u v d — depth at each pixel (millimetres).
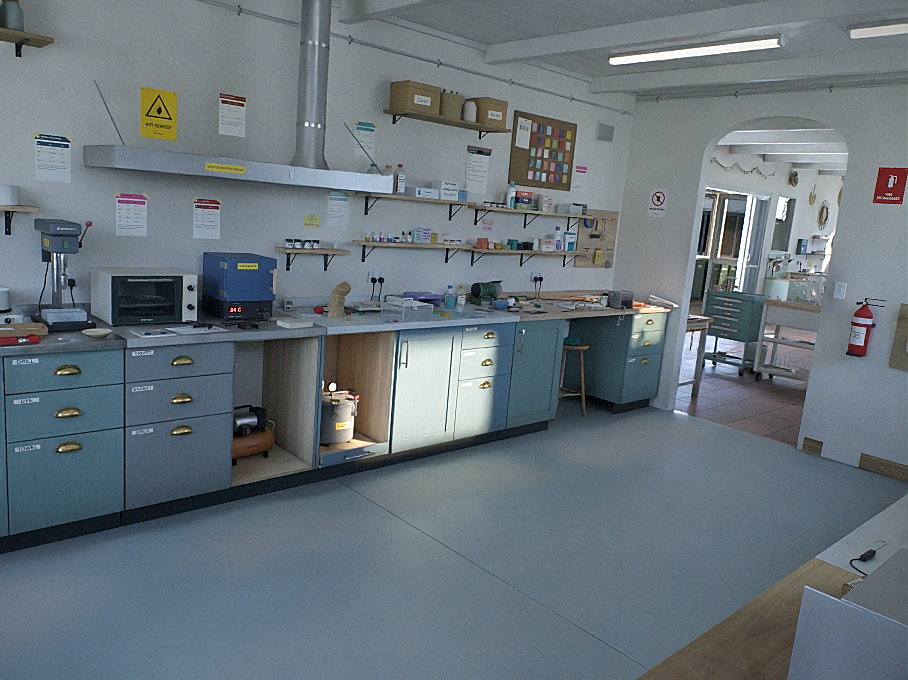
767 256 12776
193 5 3573
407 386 4202
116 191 3494
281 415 4080
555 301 5679
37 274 3330
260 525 3383
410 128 4616
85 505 3071
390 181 4028
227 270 3549
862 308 4846
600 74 5573
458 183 4793
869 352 4919
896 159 4728
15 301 3290
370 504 3720
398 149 4584
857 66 4277
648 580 3170
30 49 3146
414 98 4343
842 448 5086
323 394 4182
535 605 2890
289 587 2870
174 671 2318
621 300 5504
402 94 4344
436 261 4981
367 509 3657
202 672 2324
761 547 3600
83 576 2825
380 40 4341
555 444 4956
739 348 9715
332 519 3510
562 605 2907
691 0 3576
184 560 3009
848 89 4918
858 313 4843
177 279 3388
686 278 5920
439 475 4203
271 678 2323
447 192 4749
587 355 6010
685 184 5867
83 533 3147
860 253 4924
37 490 2930
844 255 5000
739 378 7720
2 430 2802
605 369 5882
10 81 3119
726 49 4268
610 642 2679
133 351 3086
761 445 5339
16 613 2552
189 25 3578
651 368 6005
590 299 5800
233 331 3390
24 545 2992
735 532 3754
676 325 6004
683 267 5925
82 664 2314
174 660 2371
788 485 4530
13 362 2783
